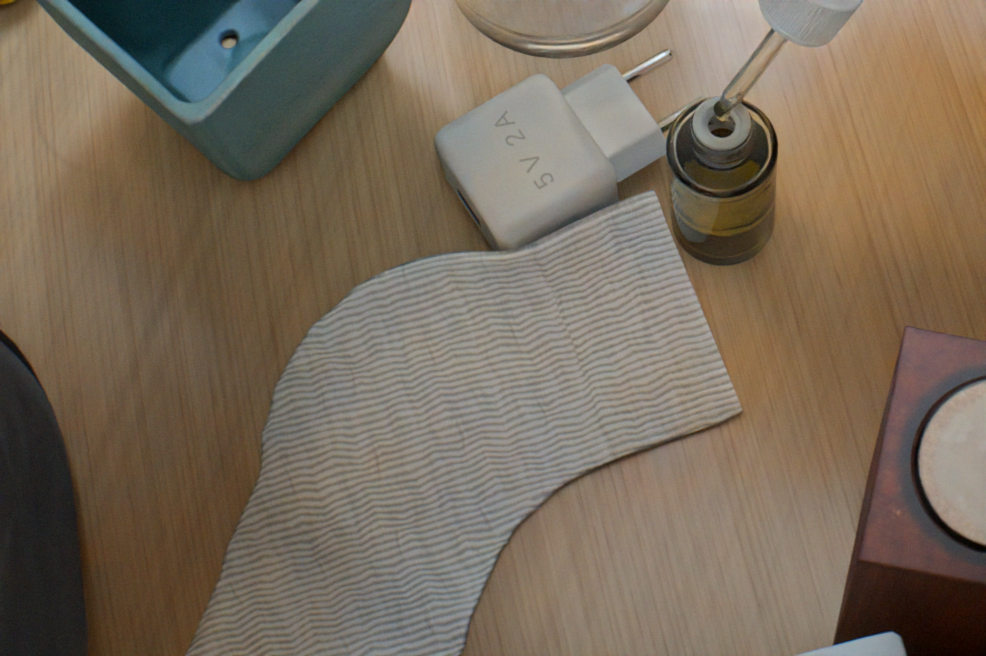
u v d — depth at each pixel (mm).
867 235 545
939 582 385
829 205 549
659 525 500
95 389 514
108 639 477
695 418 512
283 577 486
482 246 541
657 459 510
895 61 573
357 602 483
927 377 403
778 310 532
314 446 506
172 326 525
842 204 549
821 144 559
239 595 483
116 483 500
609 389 517
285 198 547
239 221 543
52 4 477
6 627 407
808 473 508
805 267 539
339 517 495
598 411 513
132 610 482
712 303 533
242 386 517
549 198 518
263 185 549
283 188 549
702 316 528
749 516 502
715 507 503
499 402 514
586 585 491
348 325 523
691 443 512
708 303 533
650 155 538
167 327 525
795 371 523
